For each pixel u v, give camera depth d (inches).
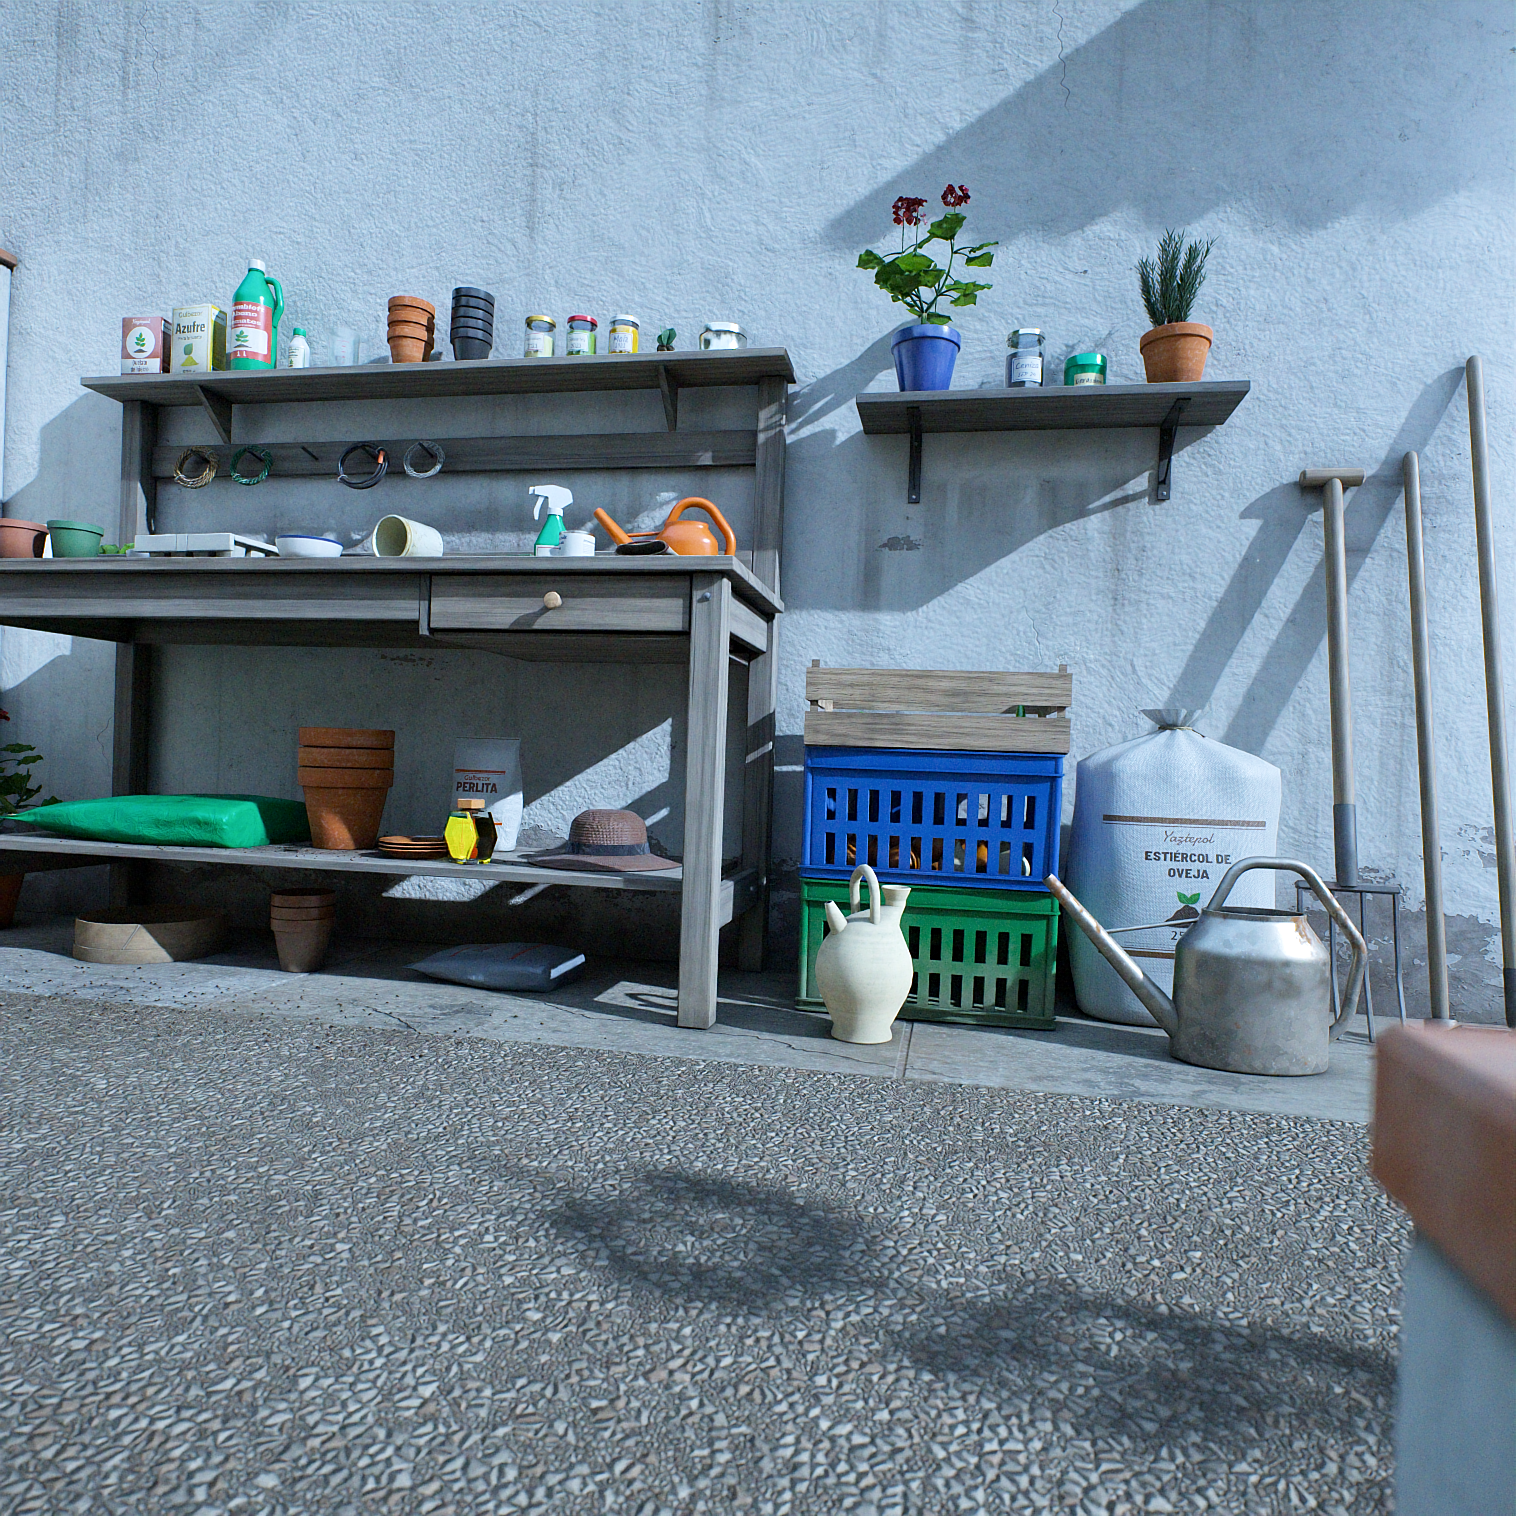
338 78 102.58
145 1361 31.45
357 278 102.25
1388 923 84.15
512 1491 26.50
